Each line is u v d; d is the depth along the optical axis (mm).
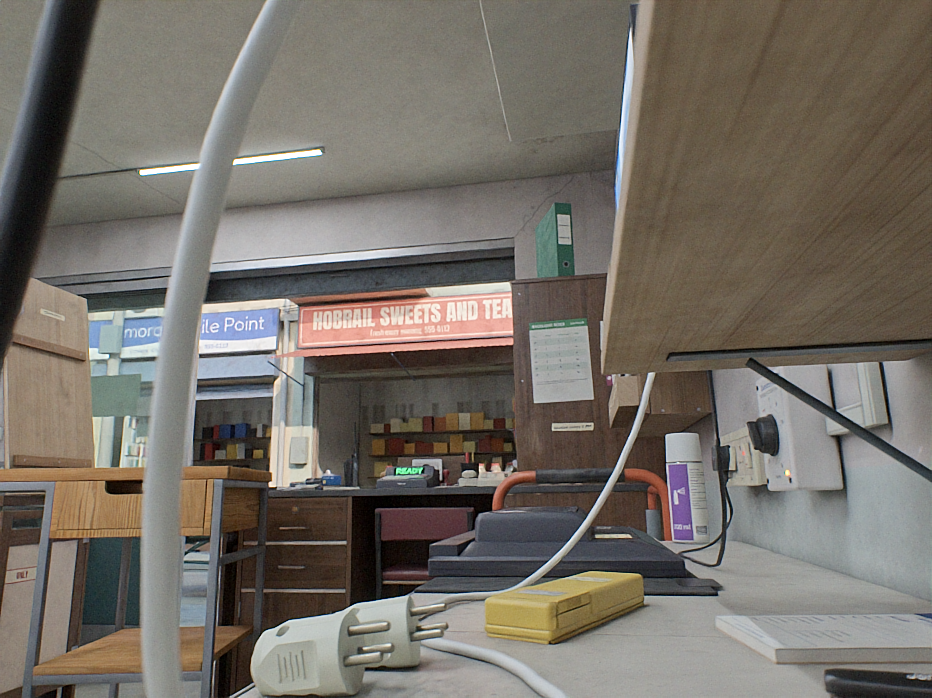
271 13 139
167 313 129
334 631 314
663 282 340
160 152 3839
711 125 194
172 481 128
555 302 2383
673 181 229
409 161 3991
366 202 4405
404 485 2364
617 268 319
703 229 272
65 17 82
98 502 1778
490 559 729
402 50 2994
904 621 429
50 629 2802
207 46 2945
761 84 175
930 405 539
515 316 2400
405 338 8911
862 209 255
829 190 238
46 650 2776
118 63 3050
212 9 2723
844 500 730
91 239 4754
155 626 129
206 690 1690
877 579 658
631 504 2184
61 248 4786
